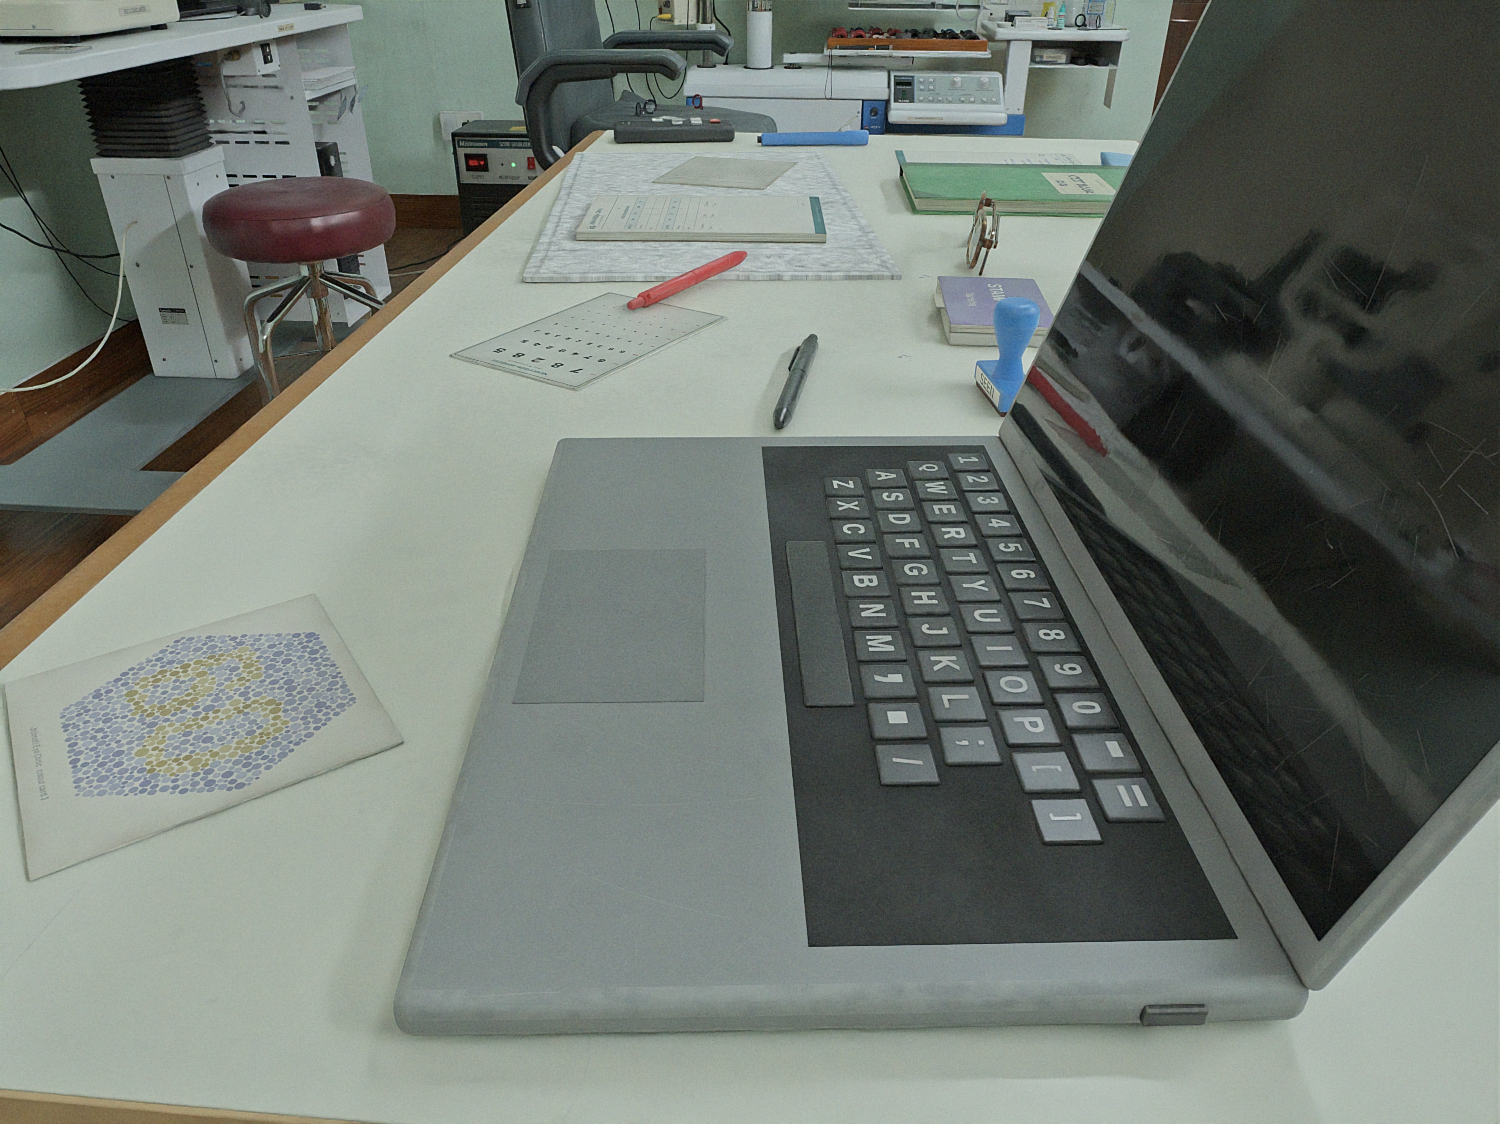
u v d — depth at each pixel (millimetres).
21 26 1608
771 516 461
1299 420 313
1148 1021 258
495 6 3590
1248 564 319
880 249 882
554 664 369
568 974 261
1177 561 355
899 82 3111
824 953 266
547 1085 253
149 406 2249
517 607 400
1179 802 312
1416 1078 255
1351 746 262
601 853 295
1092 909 278
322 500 507
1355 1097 251
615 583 414
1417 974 280
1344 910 251
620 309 752
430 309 756
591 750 331
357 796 336
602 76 2525
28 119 2320
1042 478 472
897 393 624
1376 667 261
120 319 2500
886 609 397
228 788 336
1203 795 312
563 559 429
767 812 308
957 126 3259
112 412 2221
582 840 299
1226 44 413
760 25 3114
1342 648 274
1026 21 3133
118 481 1948
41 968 280
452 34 3646
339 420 588
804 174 1143
